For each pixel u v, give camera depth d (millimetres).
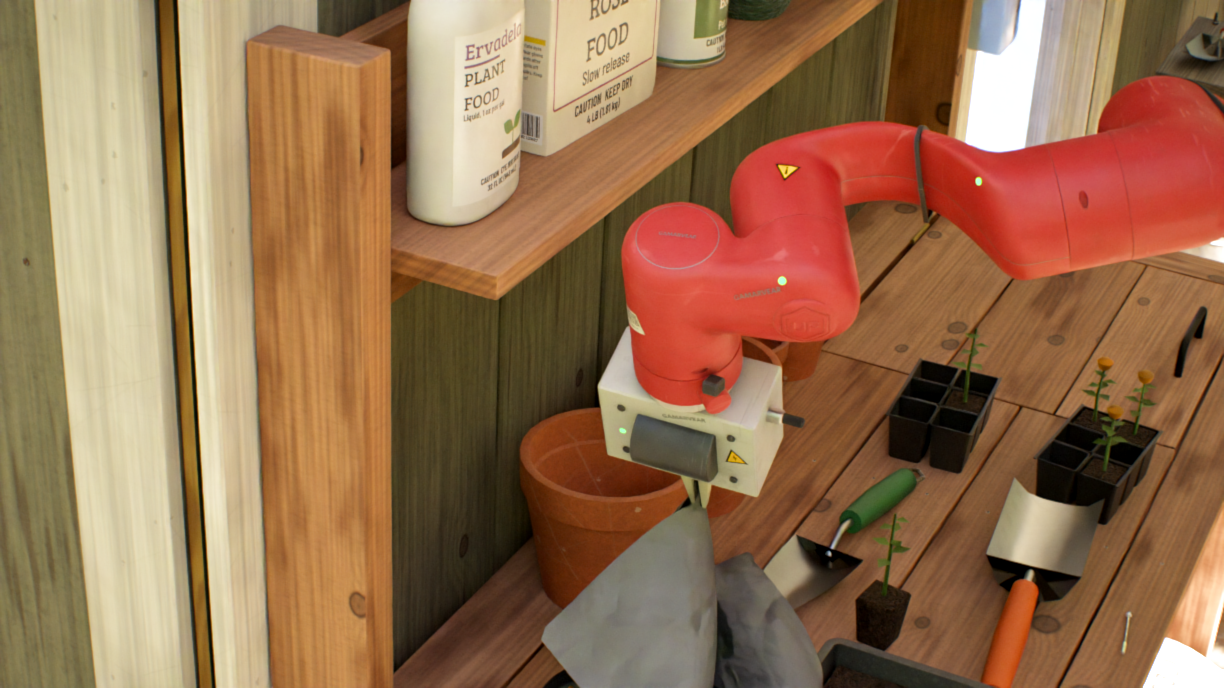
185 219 1360
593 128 1554
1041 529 1937
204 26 1256
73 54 1312
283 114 1305
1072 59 3908
